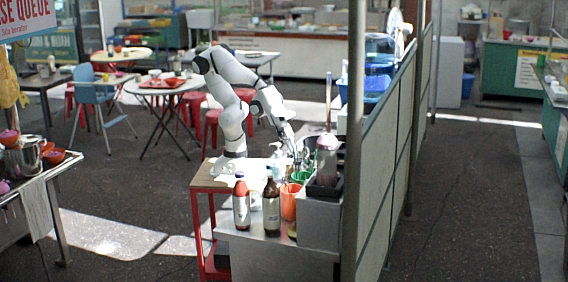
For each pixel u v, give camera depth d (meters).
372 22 6.958
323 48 7.094
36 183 2.421
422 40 3.188
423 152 4.812
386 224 2.768
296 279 1.904
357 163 1.474
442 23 8.634
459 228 3.455
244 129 5.567
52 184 2.913
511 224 3.460
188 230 3.541
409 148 3.574
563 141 3.797
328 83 3.206
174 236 3.463
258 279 1.975
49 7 2.385
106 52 6.385
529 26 7.663
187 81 4.687
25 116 6.271
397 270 3.023
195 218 2.672
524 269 2.932
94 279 2.966
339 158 2.040
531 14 7.992
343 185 1.774
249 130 5.310
